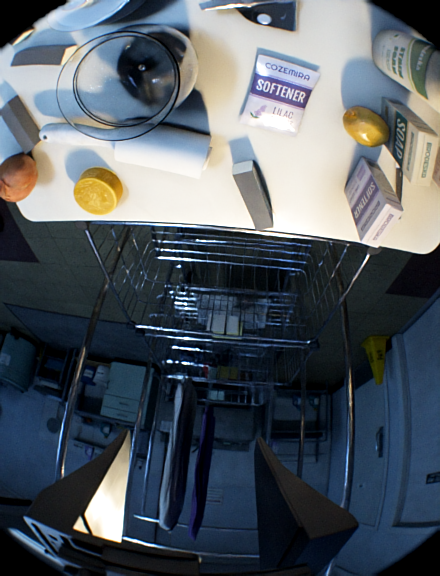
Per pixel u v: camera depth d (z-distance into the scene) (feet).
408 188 1.029
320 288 6.466
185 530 9.187
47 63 0.592
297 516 0.241
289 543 0.227
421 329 6.852
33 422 11.532
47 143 1.007
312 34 0.575
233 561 8.061
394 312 6.987
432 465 4.434
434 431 5.004
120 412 10.609
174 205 1.315
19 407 11.866
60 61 0.604
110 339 10.489
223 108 0.893
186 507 9.928
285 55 0.677
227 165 1.108
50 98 0.807
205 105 0.887
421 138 0.557
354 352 9.352
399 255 5.187
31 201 1.312
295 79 0.733
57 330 10.662
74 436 11.468
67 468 10.421
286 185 1.156
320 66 0.686
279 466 0.355
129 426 10.516
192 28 0.610
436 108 0.389
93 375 12.329
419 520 3.457
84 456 10.930
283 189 1.176
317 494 0.281
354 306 6.940
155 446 11.591
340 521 0.217
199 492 2.775
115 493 0.319
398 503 4.839
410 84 0.436
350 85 0.720
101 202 1.207
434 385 5.660
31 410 11.897
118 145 0.878
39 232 5.706
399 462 5.793
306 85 0.745
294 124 0.890
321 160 1.024
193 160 0.924
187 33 0.629
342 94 0.761
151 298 7.594
